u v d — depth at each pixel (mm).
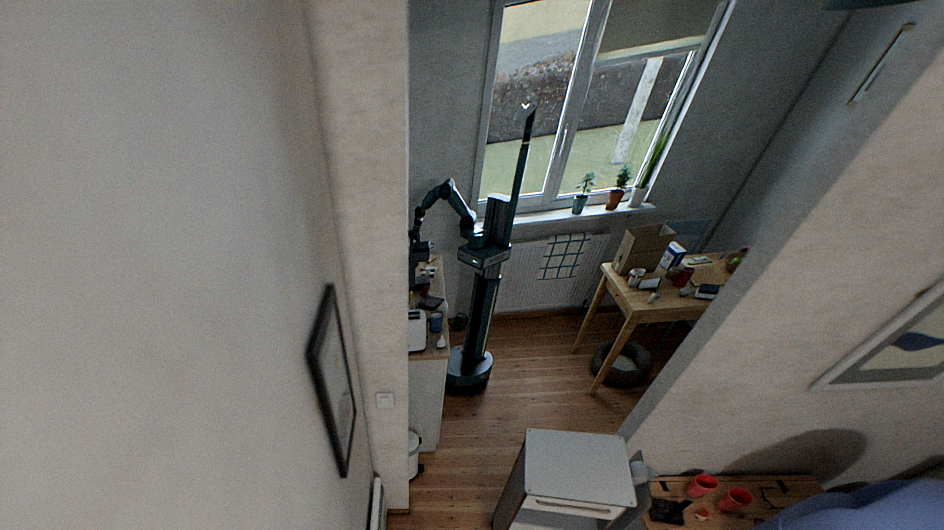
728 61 2209
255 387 517
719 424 1565
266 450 558
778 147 2431
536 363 3245
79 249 243
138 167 294
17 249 205
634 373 2791
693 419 1552
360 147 885
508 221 2076
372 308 1238
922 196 881
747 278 1099
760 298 1111
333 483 1036
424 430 2579
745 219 2667
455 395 3130
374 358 1413
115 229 272
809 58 2175
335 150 894
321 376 798
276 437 599
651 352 3134
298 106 688
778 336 1209
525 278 3295
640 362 2921
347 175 934
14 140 203
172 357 338
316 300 832
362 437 1620
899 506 1062
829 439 1589
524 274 3266
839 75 2085
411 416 2468
